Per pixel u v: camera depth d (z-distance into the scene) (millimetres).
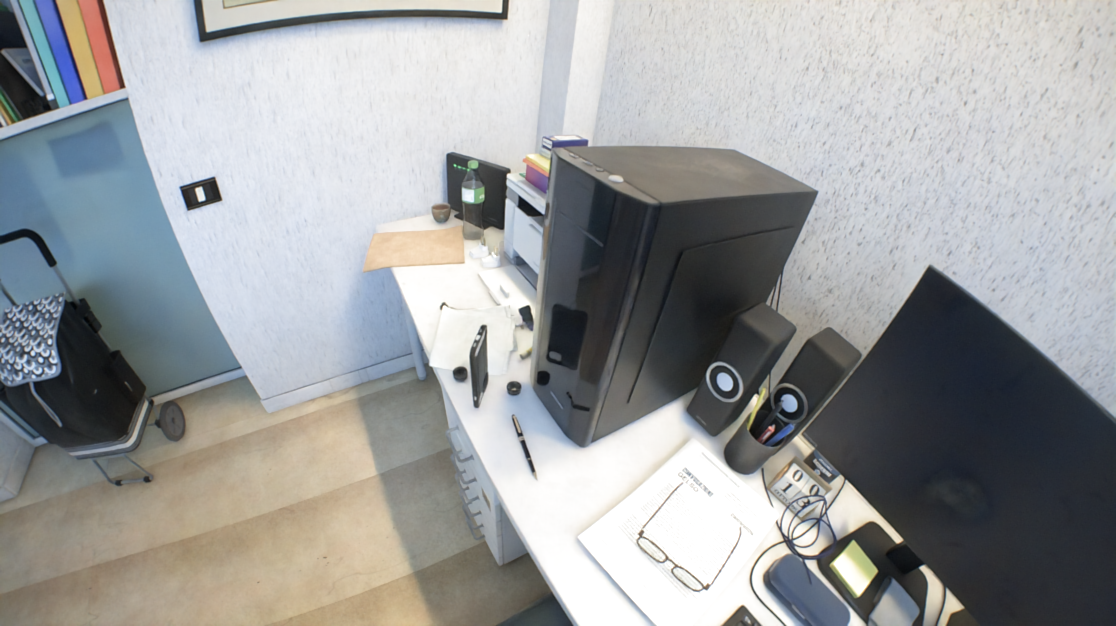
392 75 939
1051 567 231
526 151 1350
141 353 1126
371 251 1066
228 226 917
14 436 781
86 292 855
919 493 411
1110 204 236
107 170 730
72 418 693
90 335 763
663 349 568
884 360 439
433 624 943
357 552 1065
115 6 399
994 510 308
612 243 413
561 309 550
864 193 604
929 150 468
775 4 592
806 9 545
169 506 974
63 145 588
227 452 1209
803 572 470
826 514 573
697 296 523
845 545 529
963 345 336
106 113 639
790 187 523
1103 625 162
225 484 1112
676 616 446
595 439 657
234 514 1041
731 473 635
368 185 1117
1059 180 293
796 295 808
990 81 333
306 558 1006
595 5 934
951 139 426
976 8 300
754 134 769
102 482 924
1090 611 179
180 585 794
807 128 658
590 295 476
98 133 652
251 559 947
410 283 966
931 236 513
